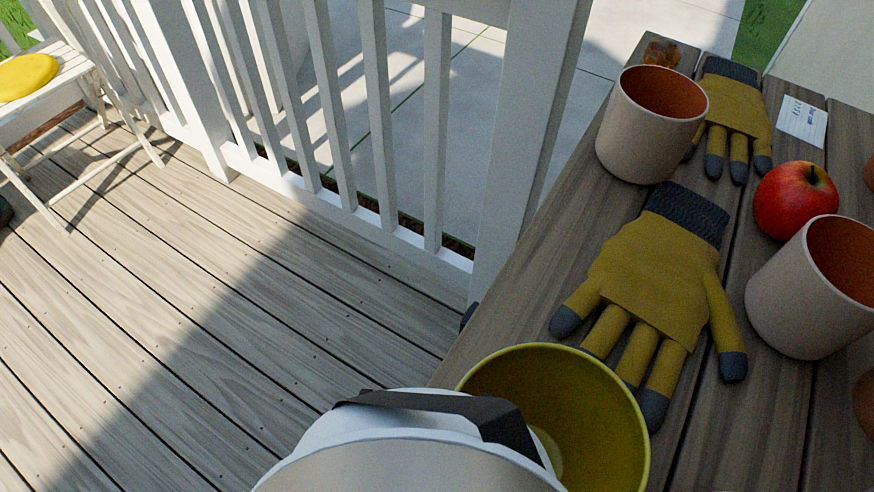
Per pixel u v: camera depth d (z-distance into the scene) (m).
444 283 1.327
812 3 1.672
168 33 1.092
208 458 1.027
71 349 1.175
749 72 0.499
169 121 1.513
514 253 0.355
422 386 1.149
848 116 0.480
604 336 0.299
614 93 0.364
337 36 2.128
